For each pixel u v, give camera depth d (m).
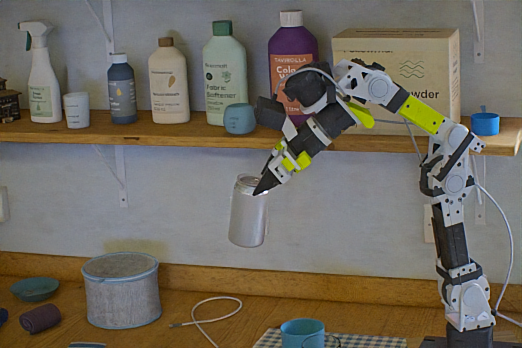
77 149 2.633
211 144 2.251
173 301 2.553
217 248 2.584
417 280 2.429
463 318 2.071
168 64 2.350
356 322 2.377
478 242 2.377
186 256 2.616
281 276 2.527
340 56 2.169
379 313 2.417
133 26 2.500
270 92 2.290
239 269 2.563
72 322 2.459
